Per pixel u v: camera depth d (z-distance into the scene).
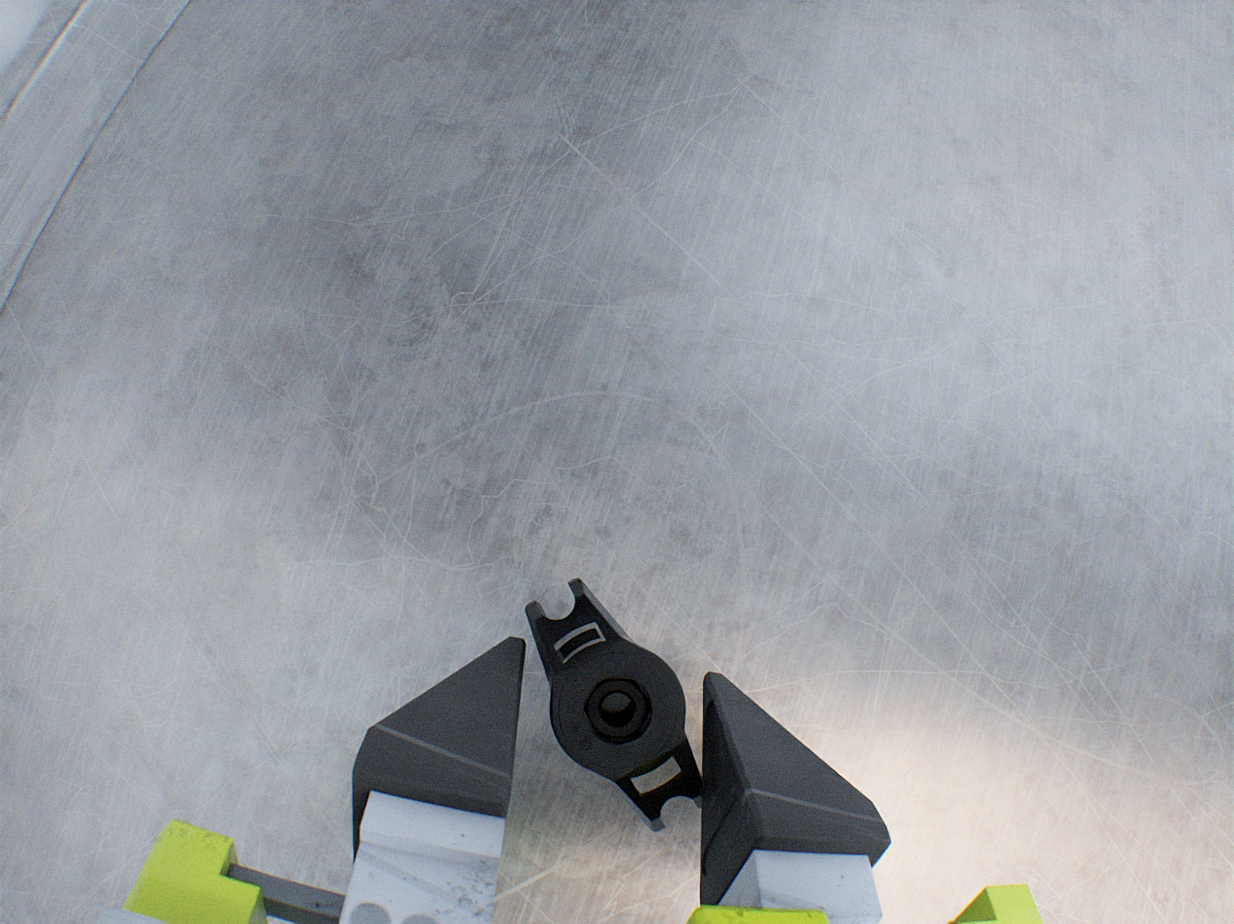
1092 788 0.197
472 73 0.243
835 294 0.228
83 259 0.225
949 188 0.239
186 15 0.250
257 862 0.186
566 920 0.187
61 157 0.223
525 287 0.225
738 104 0.243
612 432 0.217
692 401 0.219
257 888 0.107
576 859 0.191
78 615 0.199
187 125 0.237
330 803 0.192
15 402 0.213
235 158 0.234
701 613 0.207
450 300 0.224
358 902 0.101
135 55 0.237
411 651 0.202
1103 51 0.261
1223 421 0.225
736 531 0.212
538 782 0.196
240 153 0.235
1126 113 0.254
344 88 0.241
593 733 0.160
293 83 0.242
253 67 0.243
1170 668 0.205
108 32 0.219
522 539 0.210
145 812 0.187
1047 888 0.190
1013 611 0.209
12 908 0.178
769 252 0.230
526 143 0.237
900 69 0.250
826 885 0.118
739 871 0.127
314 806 0.191
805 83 0.246
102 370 0.216
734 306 0.226
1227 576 0.213
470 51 0.245
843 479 0.216
